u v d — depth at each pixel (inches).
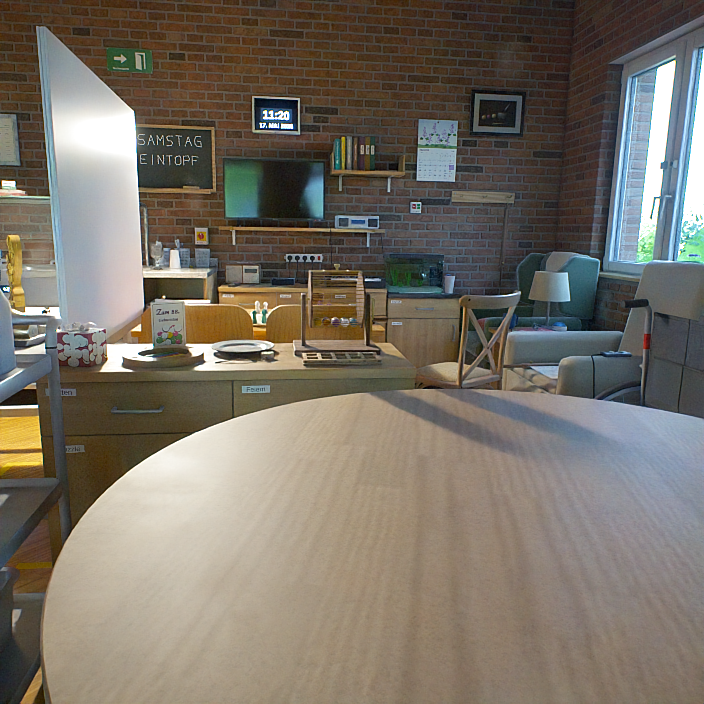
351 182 172.81
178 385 61.21
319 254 174.27
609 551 29.86
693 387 80.06
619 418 51.85
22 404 154.07
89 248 84.32
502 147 176.33
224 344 71.80
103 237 92.02
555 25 171.31
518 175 178.75
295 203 165.42
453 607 25.15
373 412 52.33
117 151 102.00
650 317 88.73
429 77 169.80
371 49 166.31
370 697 20.19
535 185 179.83
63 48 74.14
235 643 22.72
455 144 174.18
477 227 180.13
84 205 82.18
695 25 125.42
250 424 48.49
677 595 26.27
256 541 30.21
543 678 21.20
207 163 166.37
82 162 81.52
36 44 155.81
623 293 148.19
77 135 79.42
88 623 23.72
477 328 110.40
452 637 23.27
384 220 176.26
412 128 172.12
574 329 154.00
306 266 175.98
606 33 154.94
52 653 22.01
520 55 171.78
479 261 182.39
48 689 20.31
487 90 171.52
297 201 165.38
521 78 173.13
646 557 29.36
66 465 55.27
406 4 165.18
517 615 24.69
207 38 160.54
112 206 97.97
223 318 87.92
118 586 26.21
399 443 44.70
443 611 24.87
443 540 30.64
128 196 110.17
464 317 108.35
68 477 61.66
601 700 20.24
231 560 28.43
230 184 162.23
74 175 77.88
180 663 21.62
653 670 21.69
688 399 81.07
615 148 158.50
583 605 25.44
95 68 158.54
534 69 173.02
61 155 72.83
